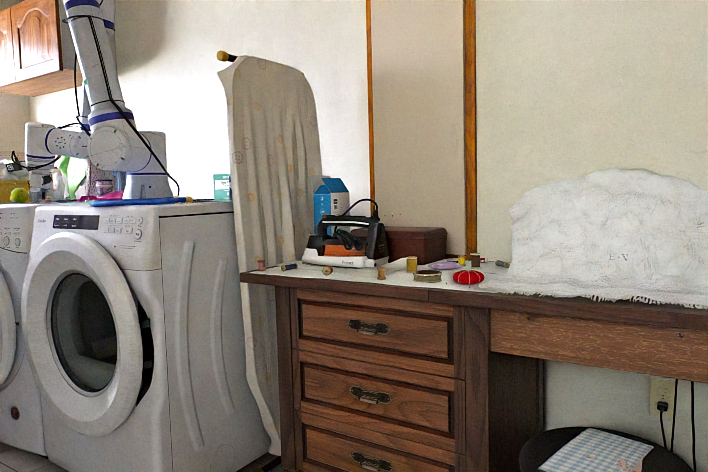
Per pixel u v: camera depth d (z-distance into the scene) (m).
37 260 1.790
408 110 1.954
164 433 1.617
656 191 1.273
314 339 1.540
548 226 1.392
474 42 1.819
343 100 2.149
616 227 1.295
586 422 1.732
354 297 1.445
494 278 1.350
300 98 2.049
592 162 1.659
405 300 1.359
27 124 2.001
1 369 1.979
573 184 1.393
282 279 1.553
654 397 1.612
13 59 2.939
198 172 2.656
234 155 1.754
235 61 1.812
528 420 1.583
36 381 1.865
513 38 1.761
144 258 1.559
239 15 2.421
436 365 1.325
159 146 2.145
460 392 1.295
